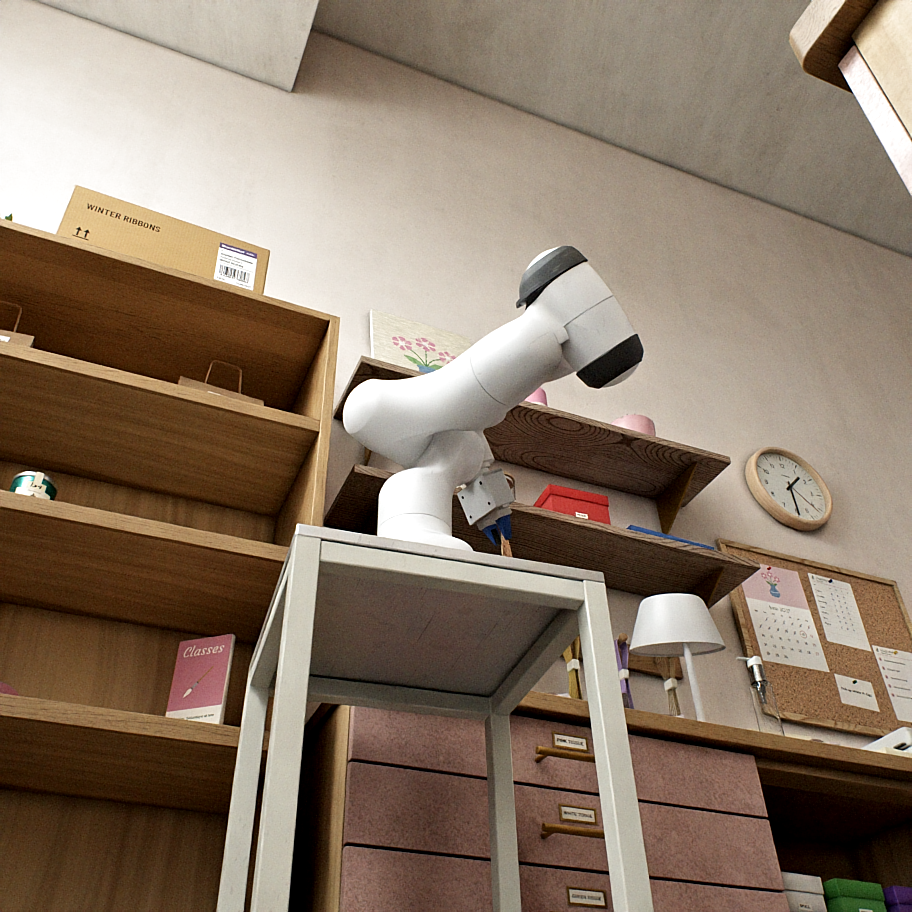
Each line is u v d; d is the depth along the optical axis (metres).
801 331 3.438
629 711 1.572
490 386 1.306
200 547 1.529
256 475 1.888
